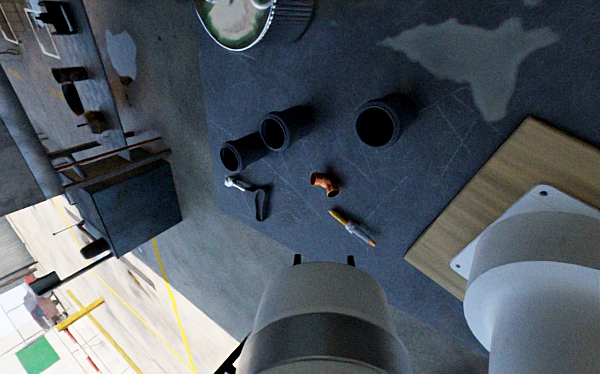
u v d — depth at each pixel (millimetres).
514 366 166
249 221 535
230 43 289
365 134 276
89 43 1746
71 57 1968
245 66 384
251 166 464
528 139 231
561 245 201
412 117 282
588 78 208
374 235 380
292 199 441
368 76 296
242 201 520
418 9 247
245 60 380
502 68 232
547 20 207
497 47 228
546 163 231
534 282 201
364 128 279
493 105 245
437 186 303
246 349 115
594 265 181
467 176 282
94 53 1763
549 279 195
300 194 427
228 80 413
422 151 297
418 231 339
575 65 208
